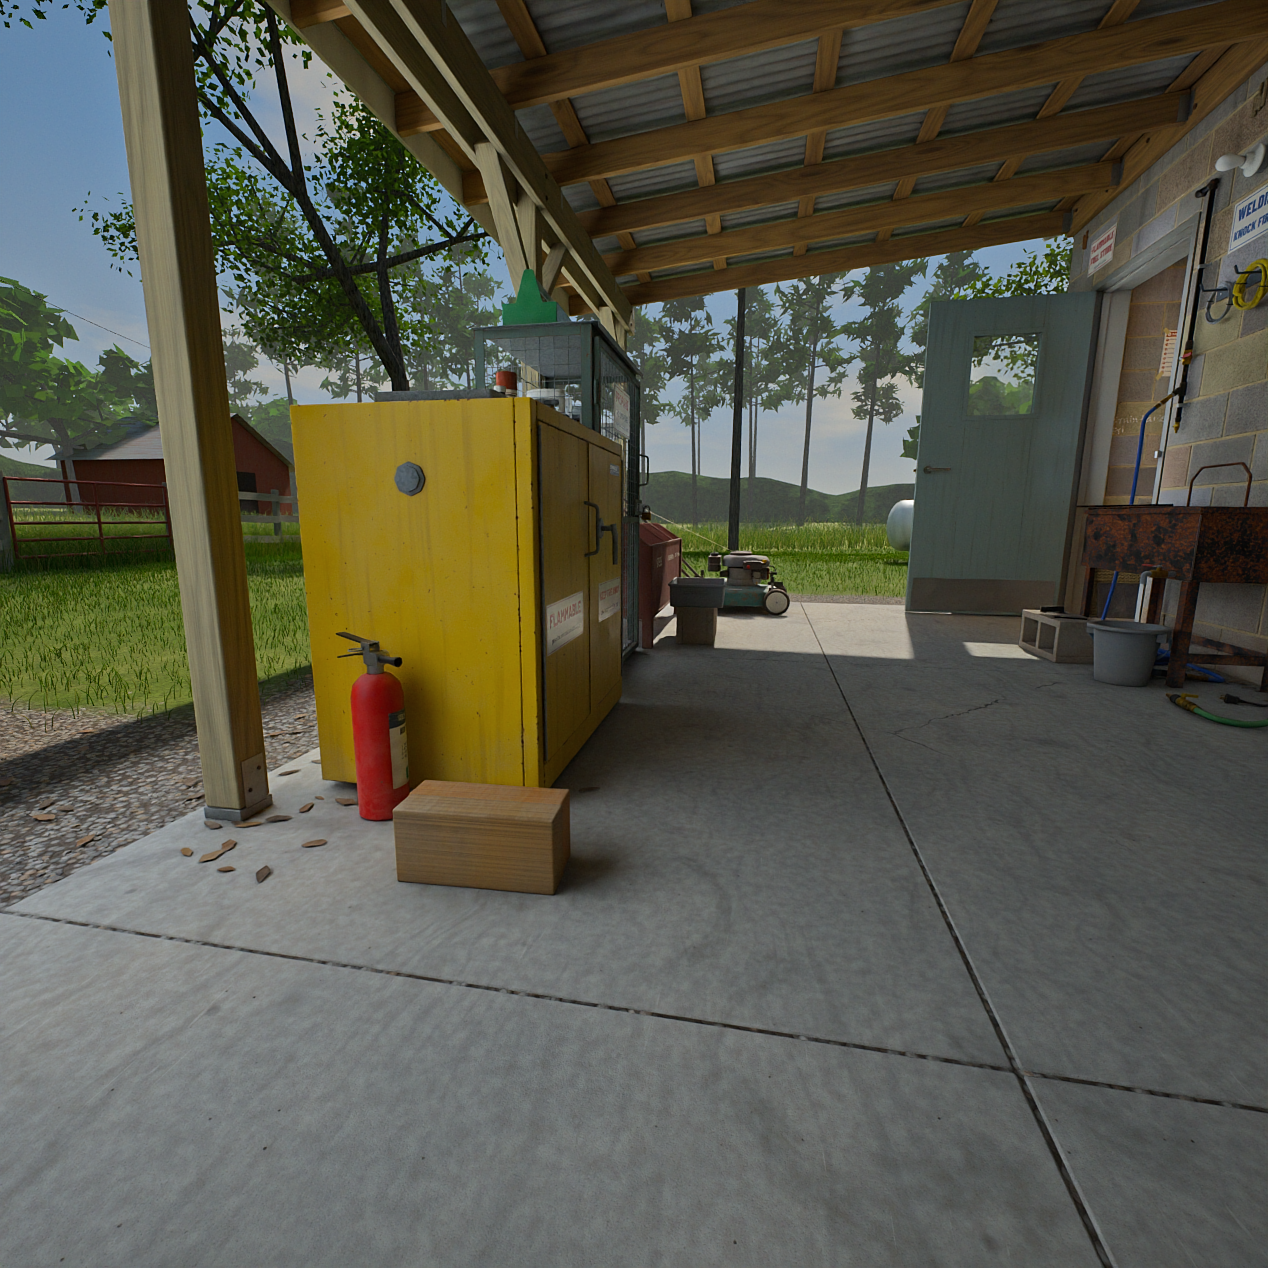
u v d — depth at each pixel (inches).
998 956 38.04
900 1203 24.28
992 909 42.63
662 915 41.83
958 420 166.61
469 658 55.75
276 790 60.67
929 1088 29.20
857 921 41.29
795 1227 23.45
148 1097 28.57
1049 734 77.46
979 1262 22.37
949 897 43.96
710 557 179.27
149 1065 30.24
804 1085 29.32
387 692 53.12
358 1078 29.59
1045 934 40.08
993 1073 30.00
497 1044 31.53
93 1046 31.31
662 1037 32.00
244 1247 22.73
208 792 54.62
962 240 173.16
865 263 178.69
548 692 57.55
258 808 56.17
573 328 85.95
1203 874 46.96
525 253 112.11
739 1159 25.92
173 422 48.99
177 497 50.09
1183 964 37.43
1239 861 48.77
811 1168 25.58
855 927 40.69
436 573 54.95
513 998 34.55
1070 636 115.22
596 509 66.38
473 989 35.20
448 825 44.12
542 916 41.67
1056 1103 28.47
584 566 67.72
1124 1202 24.35
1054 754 70.86
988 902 43.41
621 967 36.97
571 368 111.35
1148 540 106.03
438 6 77.57
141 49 44.34
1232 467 108.28
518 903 43.06
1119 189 144.65
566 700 63.18
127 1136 26.77
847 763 67.99
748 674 106.65
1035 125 126.23
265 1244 22.82
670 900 43.48
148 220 46.48
